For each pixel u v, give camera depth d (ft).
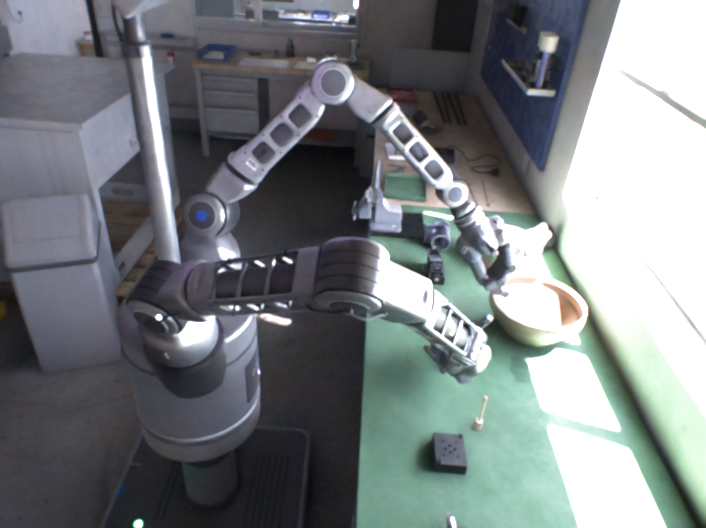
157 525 5.542
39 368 8.570
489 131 11.077
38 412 7.833
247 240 12.274
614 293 5.453
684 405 4.173
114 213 12.284
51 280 7.621
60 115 8.146
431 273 6.025
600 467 4.220
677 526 3.831
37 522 6.448
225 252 4.711
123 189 14.136
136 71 3.457
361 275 2.672
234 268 3.385
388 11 15.533
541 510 3.879
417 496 3.920
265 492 5.925
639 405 4.820
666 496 4.032
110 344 8.505
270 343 9.366
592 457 4.297
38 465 7.098
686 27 4.813
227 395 4.581
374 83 16.657
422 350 5.267
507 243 4.969
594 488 4.057
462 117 11.718
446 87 14.098
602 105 6.396
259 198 14.121
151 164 3.804
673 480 4.239
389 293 2.836
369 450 4.238
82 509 6.616
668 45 5.087
